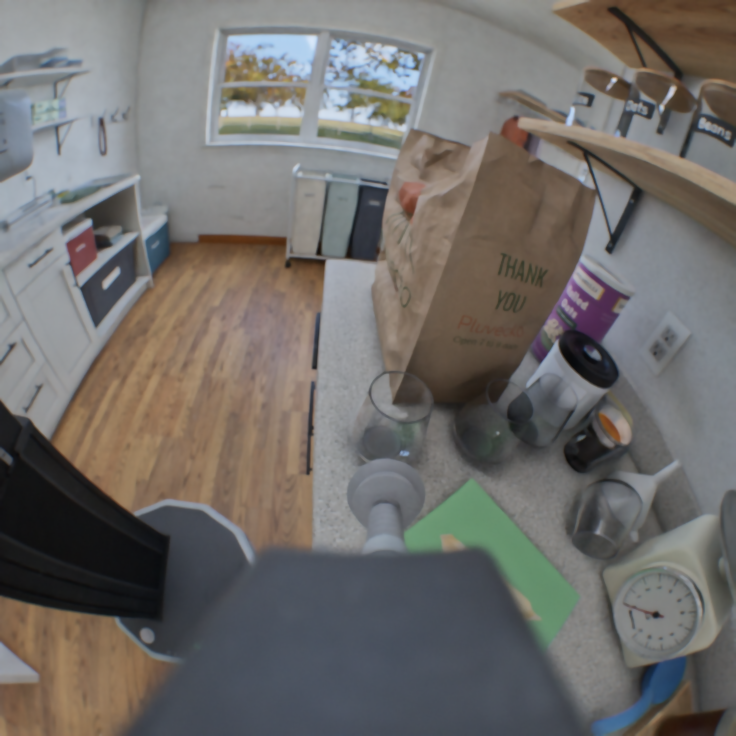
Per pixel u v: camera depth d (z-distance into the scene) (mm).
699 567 142
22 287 677
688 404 337
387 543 97
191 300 1923
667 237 367
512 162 231
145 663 518
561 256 289
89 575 324
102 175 1452
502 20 1148
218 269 2265
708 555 148
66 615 493
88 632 496
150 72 1272
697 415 315
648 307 435
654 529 323
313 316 2025
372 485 149
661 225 375
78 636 461
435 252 305
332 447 365
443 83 1722
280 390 1540
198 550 721
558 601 243
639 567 218
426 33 1384
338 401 417
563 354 414
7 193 643
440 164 337
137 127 1609
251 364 1624
